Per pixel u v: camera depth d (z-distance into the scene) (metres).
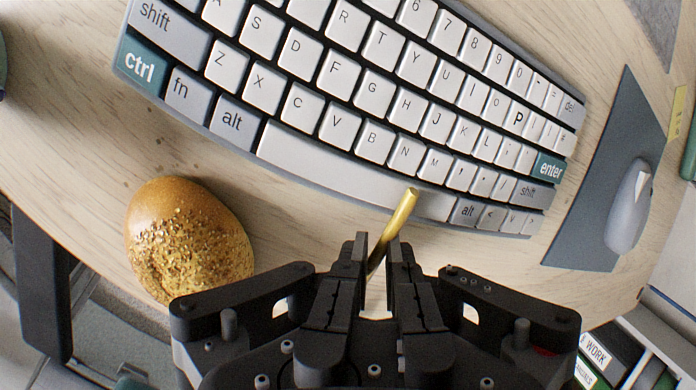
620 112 0.216
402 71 0.127
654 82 0.248
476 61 0.139
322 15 0.116
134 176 0.105
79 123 0.095
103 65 0.101
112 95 0.103
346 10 0.119
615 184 0.224
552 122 0.159
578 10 0.191
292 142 0.113
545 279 0.200
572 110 0.165
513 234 0.163
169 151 0.112
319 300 0.063
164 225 0.086
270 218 0.128
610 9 0.207
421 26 0.129
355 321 0.062
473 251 0.169
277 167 0.118
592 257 0.222
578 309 0.233
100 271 0.092
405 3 0.128
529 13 0.175
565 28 0.187
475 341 0.068
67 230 0.086
